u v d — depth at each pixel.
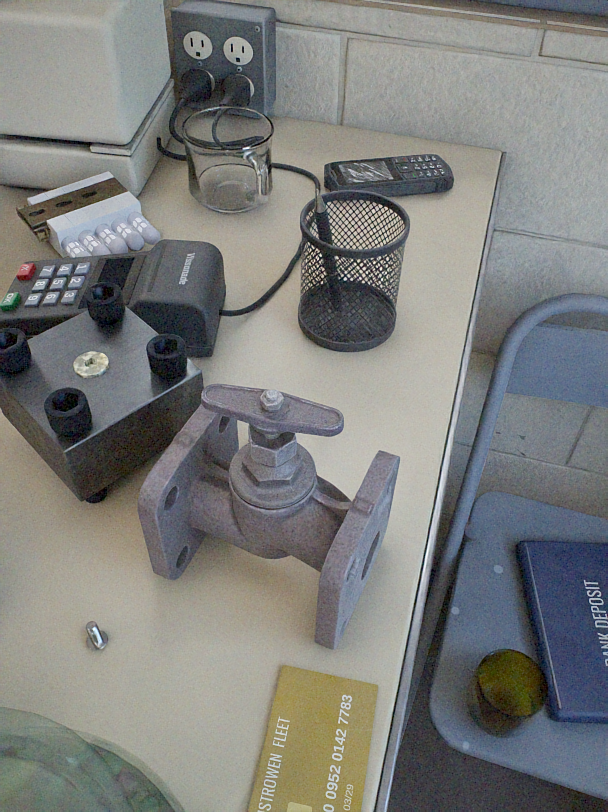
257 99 0.807
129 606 0.425
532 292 0.945
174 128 0.766
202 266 0.554
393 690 0.396
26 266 0.586
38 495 0.477
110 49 0.611
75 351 0.468
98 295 0.486
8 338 0.454
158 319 0.537
